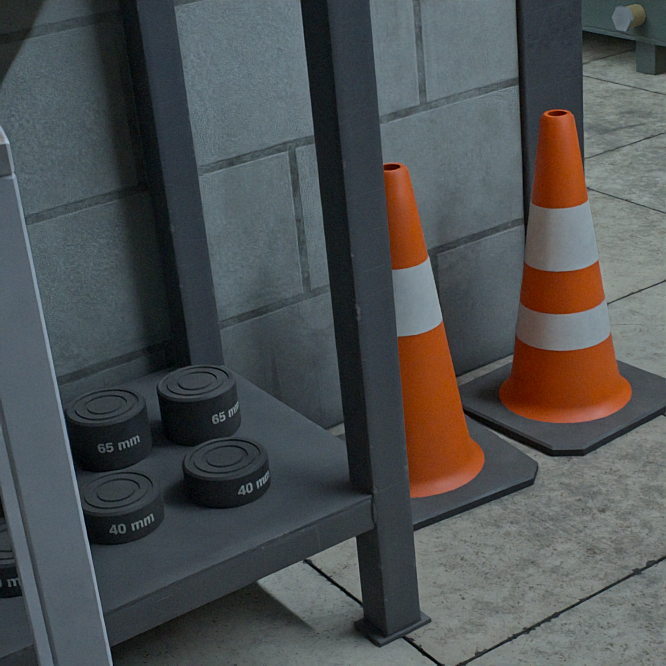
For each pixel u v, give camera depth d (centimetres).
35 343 64.6
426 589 173.4
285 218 196.3
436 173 208.9
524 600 169.6
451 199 212.1
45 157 173.6
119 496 153.5
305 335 204.6
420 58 200.8
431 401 188.5
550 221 198.0
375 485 155.9
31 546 68.5
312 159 195.8
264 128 189.9
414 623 166.3
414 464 190.5
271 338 201.3
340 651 164.0
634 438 201.9
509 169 216.7
